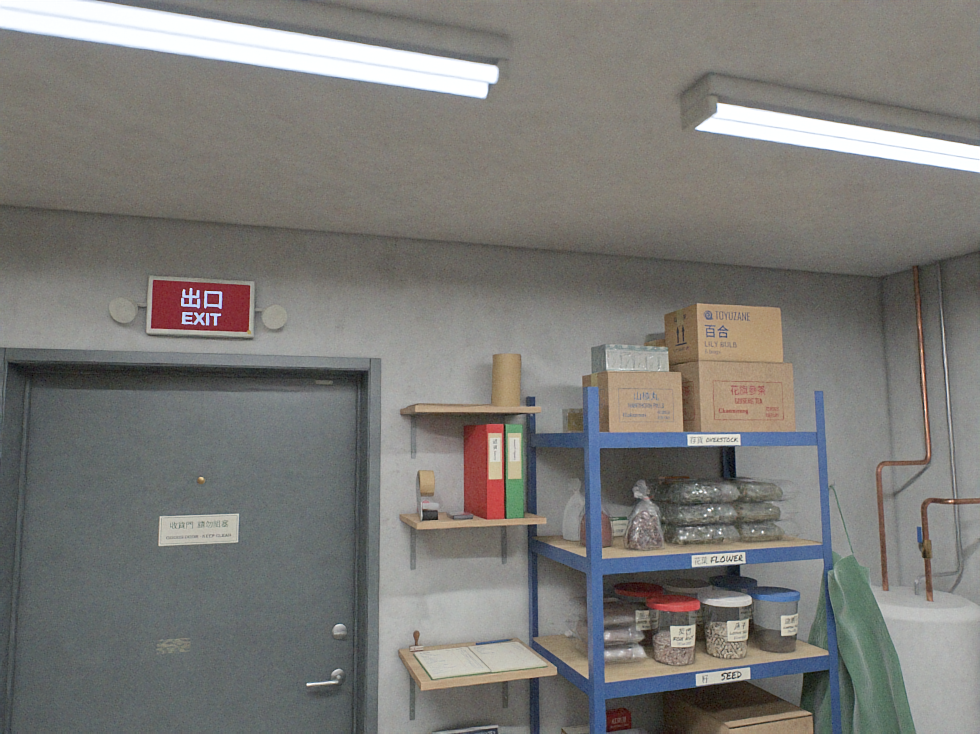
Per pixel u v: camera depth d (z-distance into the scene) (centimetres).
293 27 119.4
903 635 253.8
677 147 180.9
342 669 259.0
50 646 231.7
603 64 140.5
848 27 128.1
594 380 239.0
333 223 242.8
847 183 207.2
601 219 240.2
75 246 226.8
